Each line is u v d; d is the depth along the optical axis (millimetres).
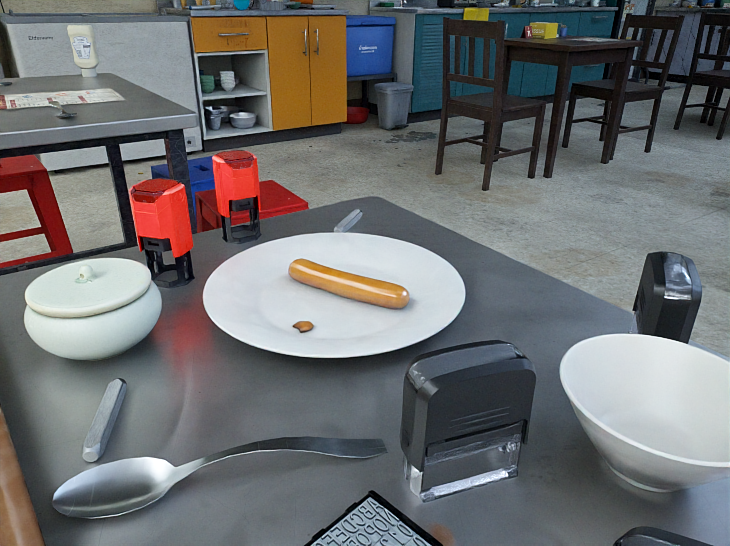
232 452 320
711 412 341
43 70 3091
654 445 342
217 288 497
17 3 3424
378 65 4530
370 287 490
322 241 595
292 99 4015
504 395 298
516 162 3739
